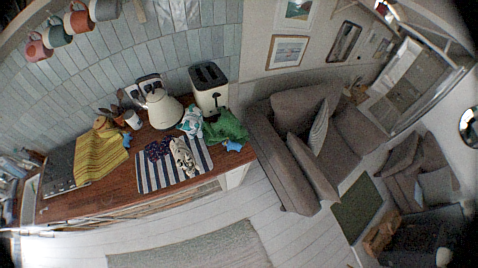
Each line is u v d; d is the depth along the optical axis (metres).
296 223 1.130
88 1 0.214
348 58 1.284
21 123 0.257
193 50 0.638
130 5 0.326
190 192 0.784
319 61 1.133
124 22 0.367
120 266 0.740
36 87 0.258
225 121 0.595
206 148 0.634
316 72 1.249
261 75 1.012
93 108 0.572
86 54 0.361
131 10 0.345
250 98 1.183
